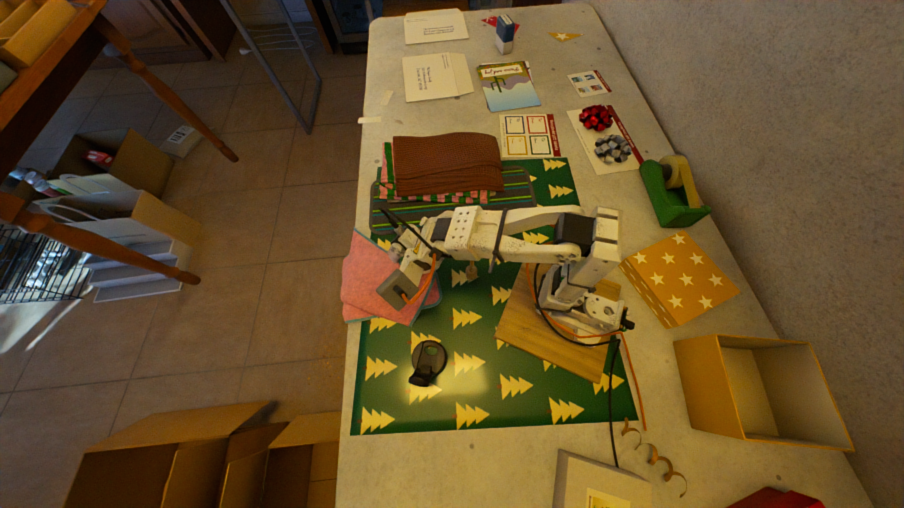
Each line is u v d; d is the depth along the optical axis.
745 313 0.465
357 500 0.371
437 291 0.488
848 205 0.369
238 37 2.140
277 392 1.094
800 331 0.436
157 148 1.521
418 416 0.410
